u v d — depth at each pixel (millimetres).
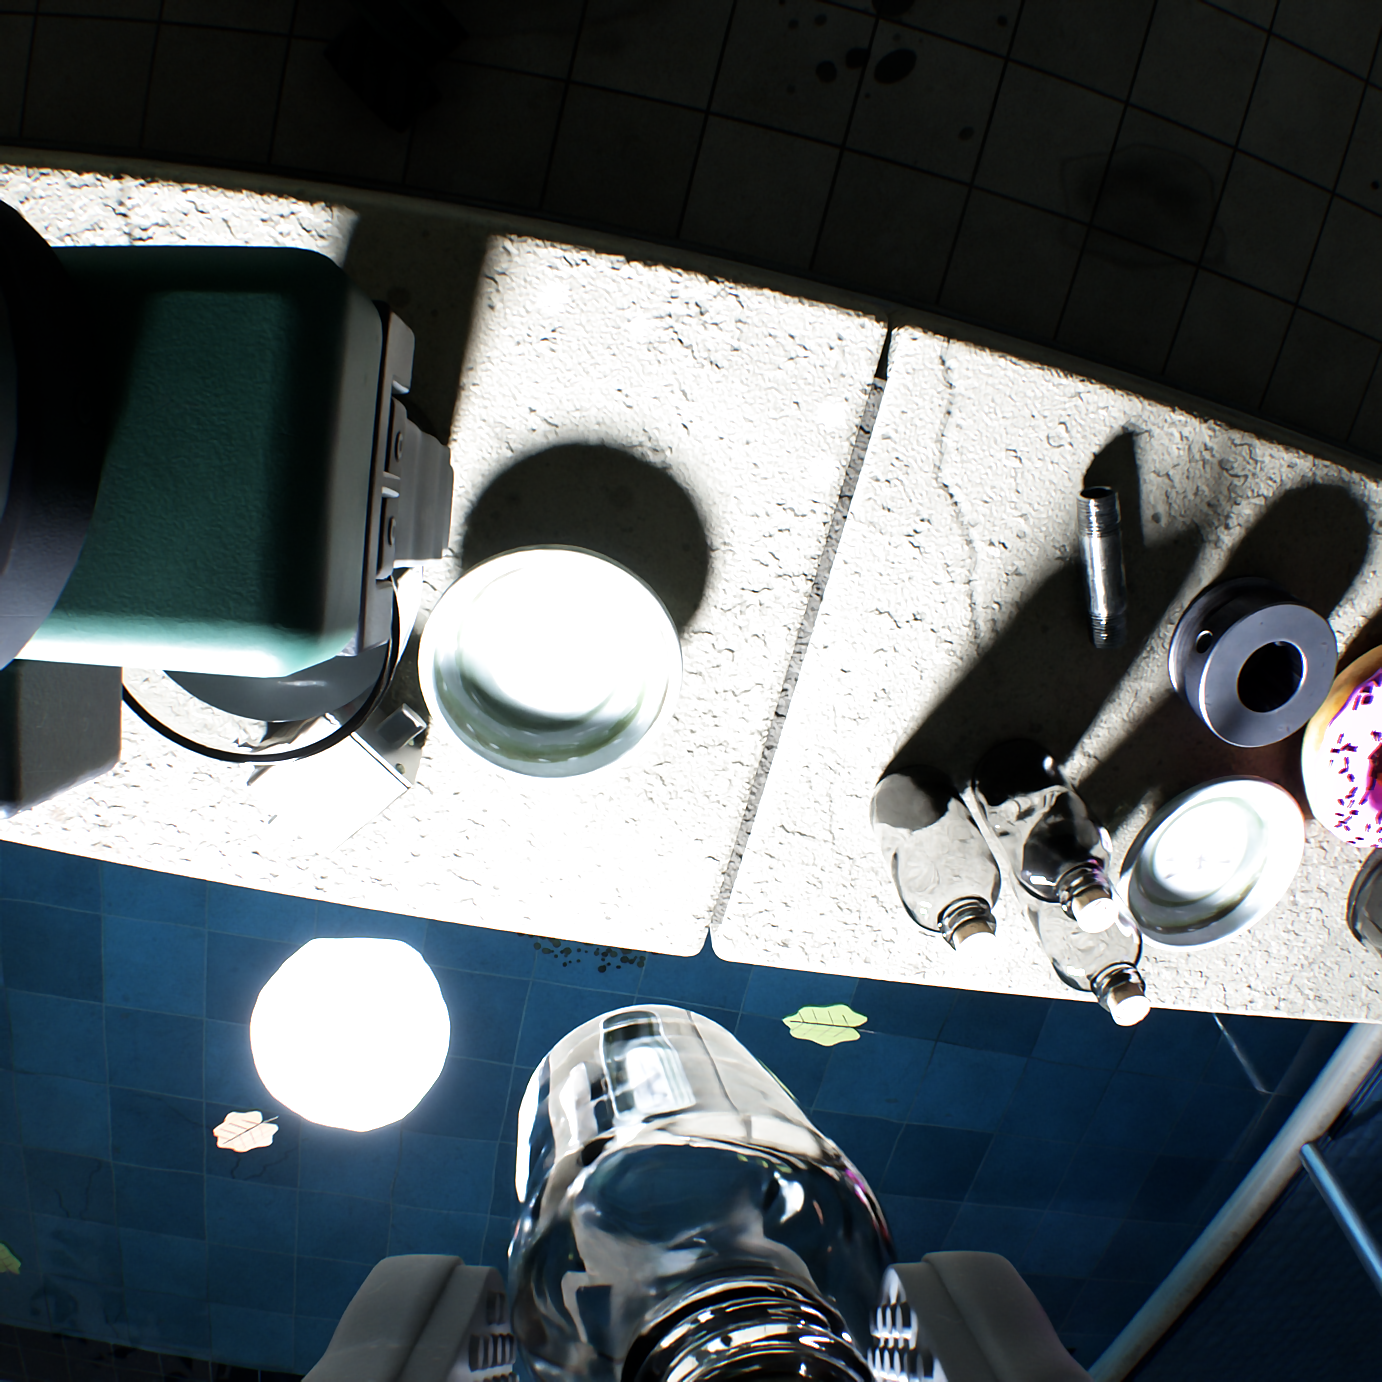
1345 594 432
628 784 449
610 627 406
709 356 370
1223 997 540
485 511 390
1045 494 403
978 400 384
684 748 443
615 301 358
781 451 388
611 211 1100
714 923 493
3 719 117
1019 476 399
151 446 106
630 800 452
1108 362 1095
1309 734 447
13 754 119
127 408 105
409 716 408
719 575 409
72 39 947
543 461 383
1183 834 475
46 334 91
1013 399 385
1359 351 1217
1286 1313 904
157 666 113
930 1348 73
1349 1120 762
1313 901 514
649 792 451
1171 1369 928
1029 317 1183
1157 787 471
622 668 414
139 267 103
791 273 1034
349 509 122
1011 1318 75
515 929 481
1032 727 451
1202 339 1204
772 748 452
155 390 105
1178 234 1142
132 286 103
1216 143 1091
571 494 390
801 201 1108
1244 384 1233
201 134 1016
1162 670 443
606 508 393
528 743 422
